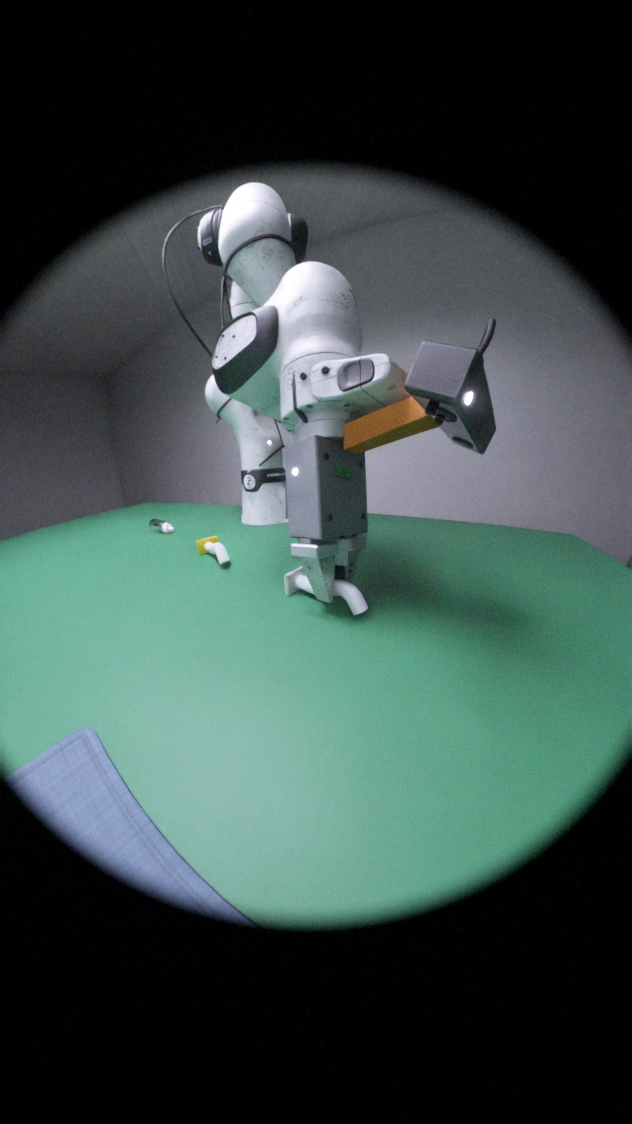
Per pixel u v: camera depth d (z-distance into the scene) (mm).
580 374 741
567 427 872
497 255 682
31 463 2021
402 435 168
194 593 271
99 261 805
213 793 84
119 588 280
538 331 768
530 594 229
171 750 103
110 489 3045
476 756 92
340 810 79
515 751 88
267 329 176
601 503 884
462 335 961
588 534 965
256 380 214
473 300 855
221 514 733
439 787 82
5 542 565
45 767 71
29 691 115
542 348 793
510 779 76
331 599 220
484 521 1251
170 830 65
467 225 662
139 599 255
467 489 1243
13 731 84
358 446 185
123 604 244
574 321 648
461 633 186
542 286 651
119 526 656
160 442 2376
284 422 205
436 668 155
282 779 93
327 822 74
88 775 76
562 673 125
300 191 639
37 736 88
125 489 3144
